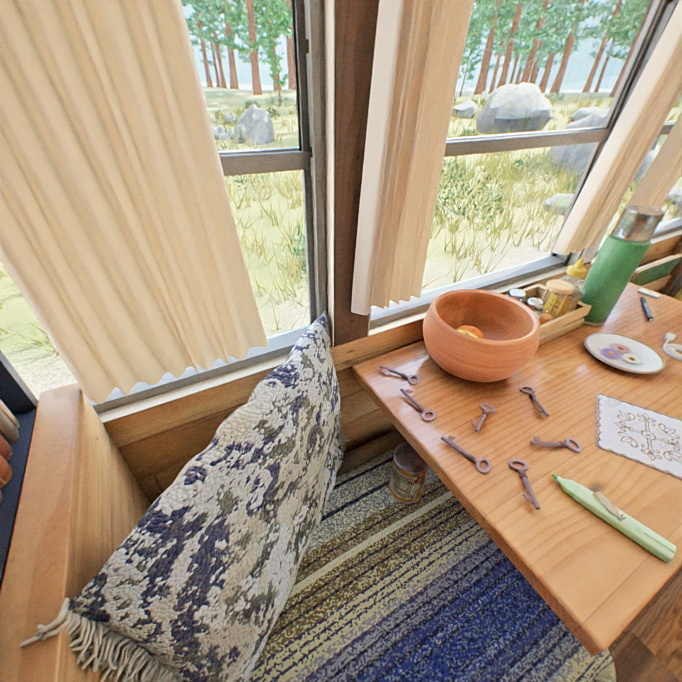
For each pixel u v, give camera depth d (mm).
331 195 508
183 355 503
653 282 1175
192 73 321
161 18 302
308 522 559
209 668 400
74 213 351
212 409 607
